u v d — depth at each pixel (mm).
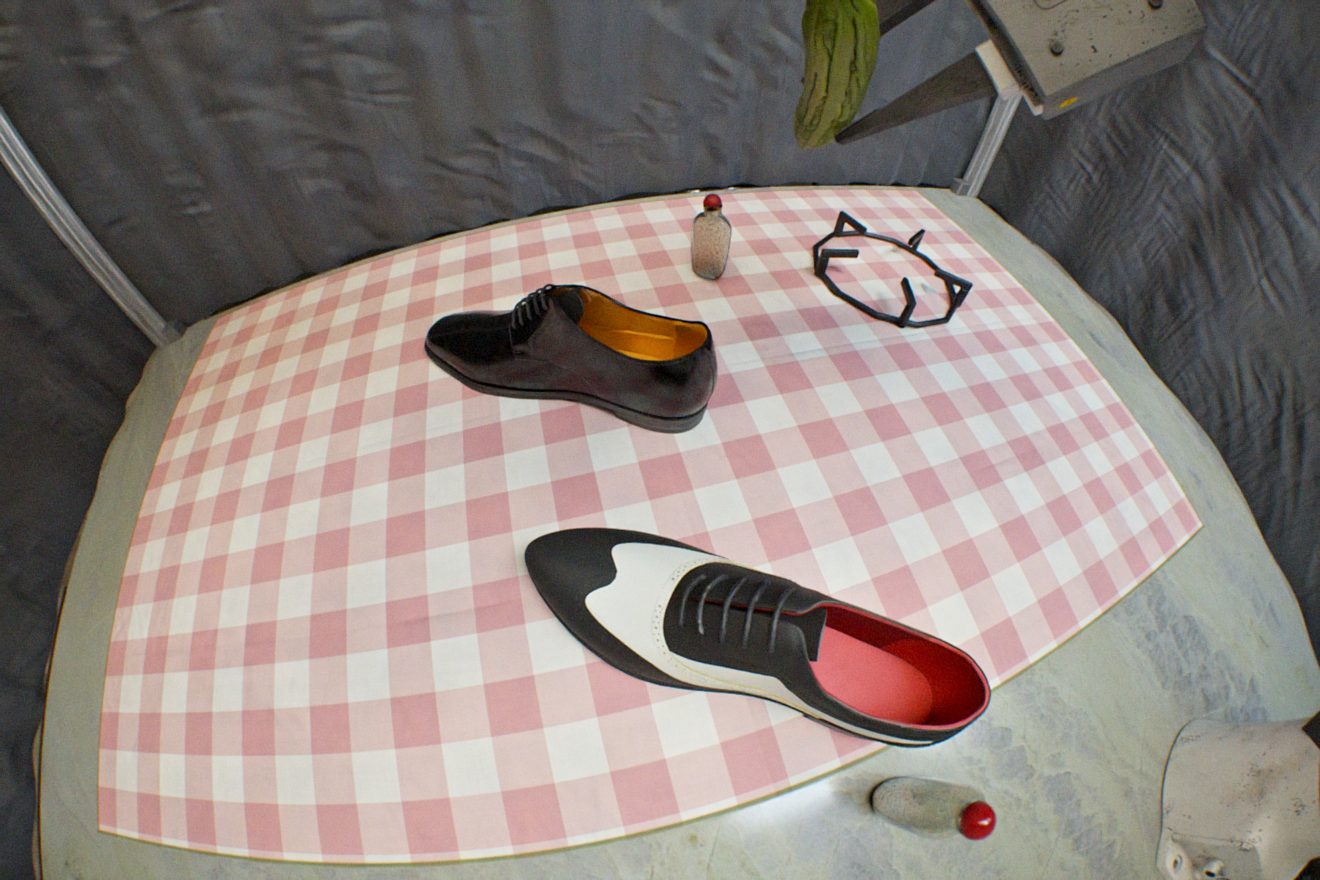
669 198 616
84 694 241
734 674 220
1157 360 420
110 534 339
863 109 540
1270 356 254
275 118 376
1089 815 191
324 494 363
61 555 310
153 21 214
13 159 195
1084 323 479
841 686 250
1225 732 161
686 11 403
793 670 195
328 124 410
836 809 229
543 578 272
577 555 275
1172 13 59
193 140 343
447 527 345
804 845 219
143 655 272
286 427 408
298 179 449
